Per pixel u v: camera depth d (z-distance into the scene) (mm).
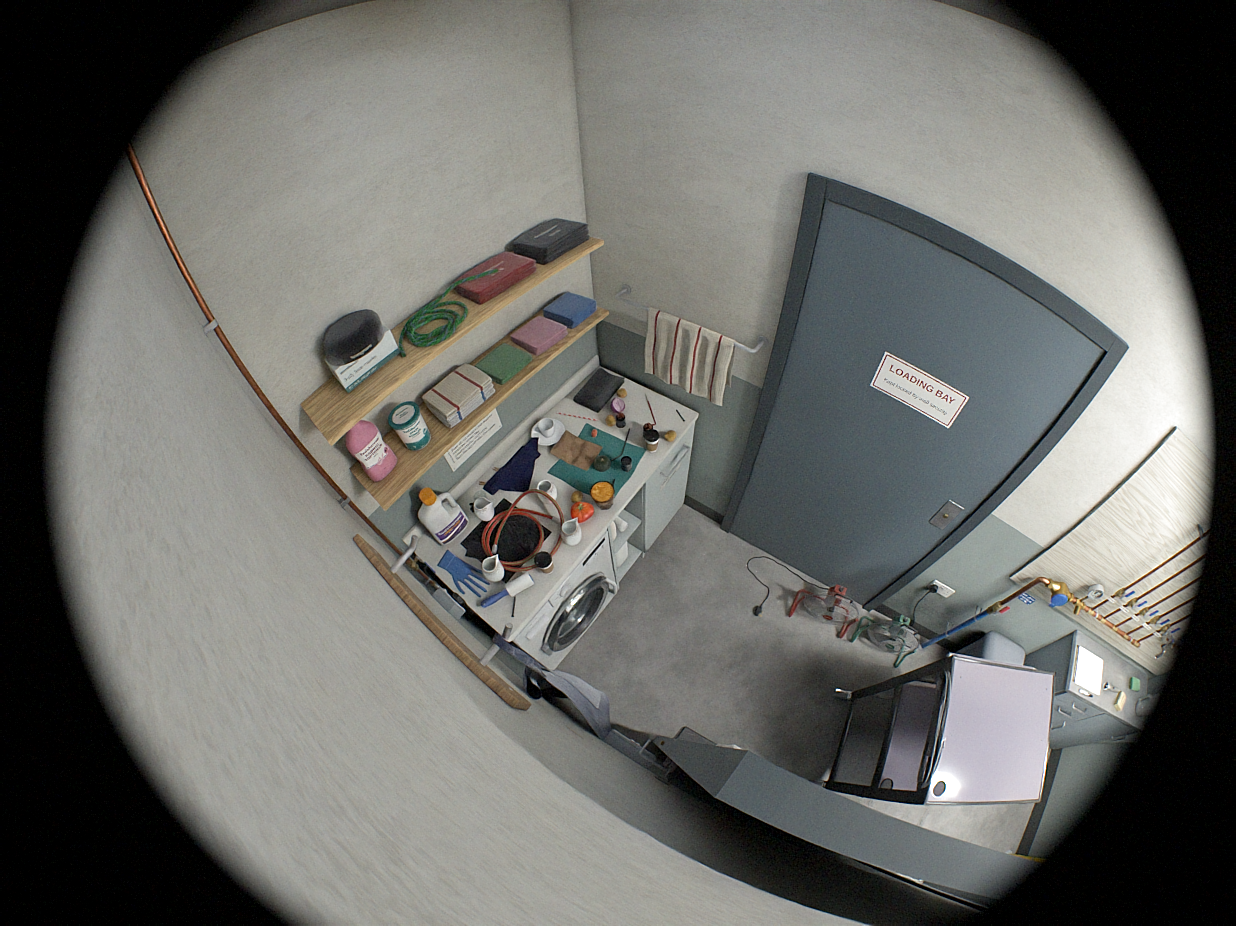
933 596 1814
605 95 1149
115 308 117
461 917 57
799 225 1119
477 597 1514
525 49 923
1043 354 818
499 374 1435
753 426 1866
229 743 54
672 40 878
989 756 834
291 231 730
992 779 772
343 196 802
